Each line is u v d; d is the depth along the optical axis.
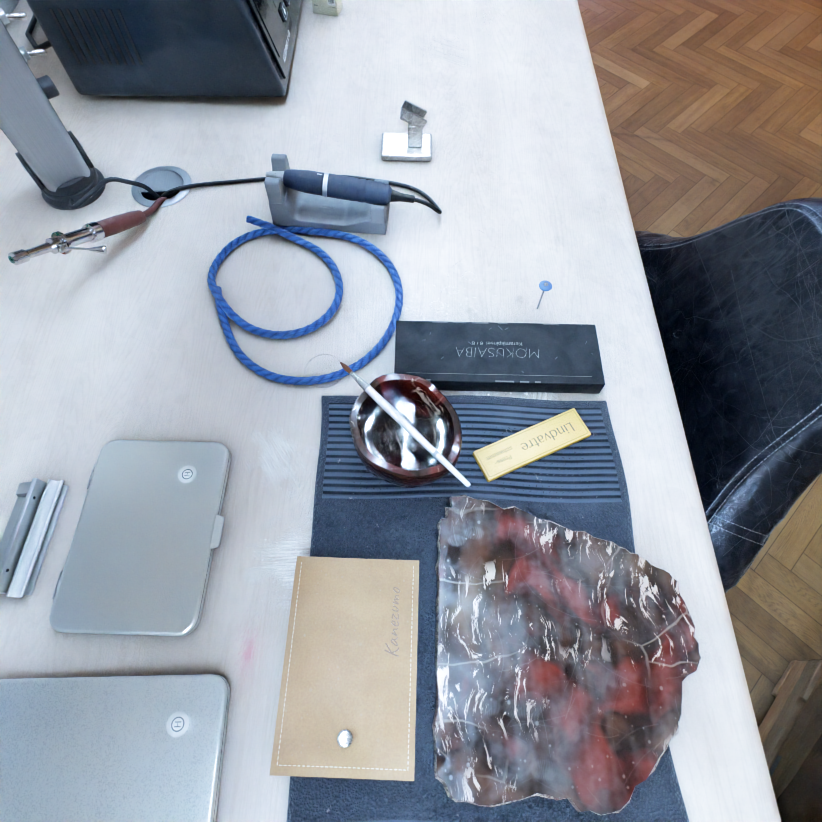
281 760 0.414
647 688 0.438
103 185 0.691
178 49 0.733
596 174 0.744
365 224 0.677
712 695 0.456
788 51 2.493
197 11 0.691
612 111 2.288
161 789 0.413
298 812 0.413
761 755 0.439
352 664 0.444
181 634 0.464
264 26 0.734
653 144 2.194
